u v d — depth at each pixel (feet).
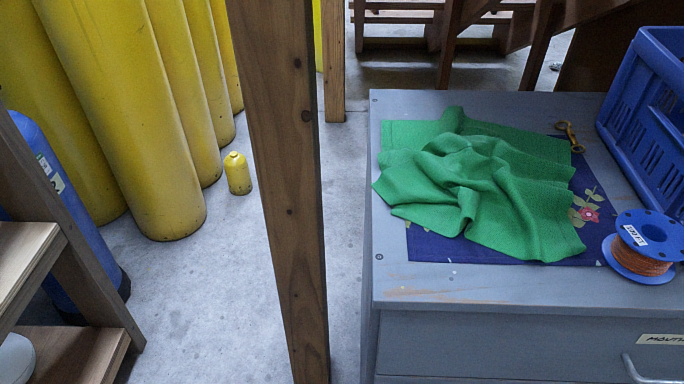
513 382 2.134
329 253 4.887
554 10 5.865
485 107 2.574
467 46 8.382
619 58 4.928
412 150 2.153
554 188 1.945
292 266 2.675
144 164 4.251
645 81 1.994
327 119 6.673
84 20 3.313
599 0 4.934
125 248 4.947
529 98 2.643
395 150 2.185
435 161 2.014
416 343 1.917
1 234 2.790
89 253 3.210
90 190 4.839
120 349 3.681
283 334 4.185
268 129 2.000
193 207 4.931
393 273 1.722
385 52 8.394
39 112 4.125
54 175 3.376
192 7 4.958
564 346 1.890
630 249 1.664
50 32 3.432
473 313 1.745
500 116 2.506
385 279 1.702
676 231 1.667
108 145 4.112
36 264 2.691
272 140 2.041
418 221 1.901
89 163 4.687
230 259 4.830
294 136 2.021
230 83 6.494
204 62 5.394
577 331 1.807
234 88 6.593
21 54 3.799
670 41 2.056
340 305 4.411
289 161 2.122
